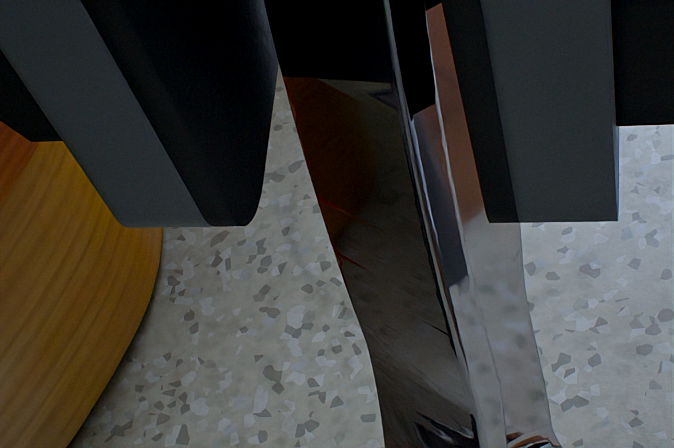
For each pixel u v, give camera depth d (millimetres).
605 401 207
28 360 216
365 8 77
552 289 222
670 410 203
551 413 209
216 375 231
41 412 221
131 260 237
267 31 86
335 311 232
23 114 78
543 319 219
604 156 69
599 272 221
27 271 212
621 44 68
